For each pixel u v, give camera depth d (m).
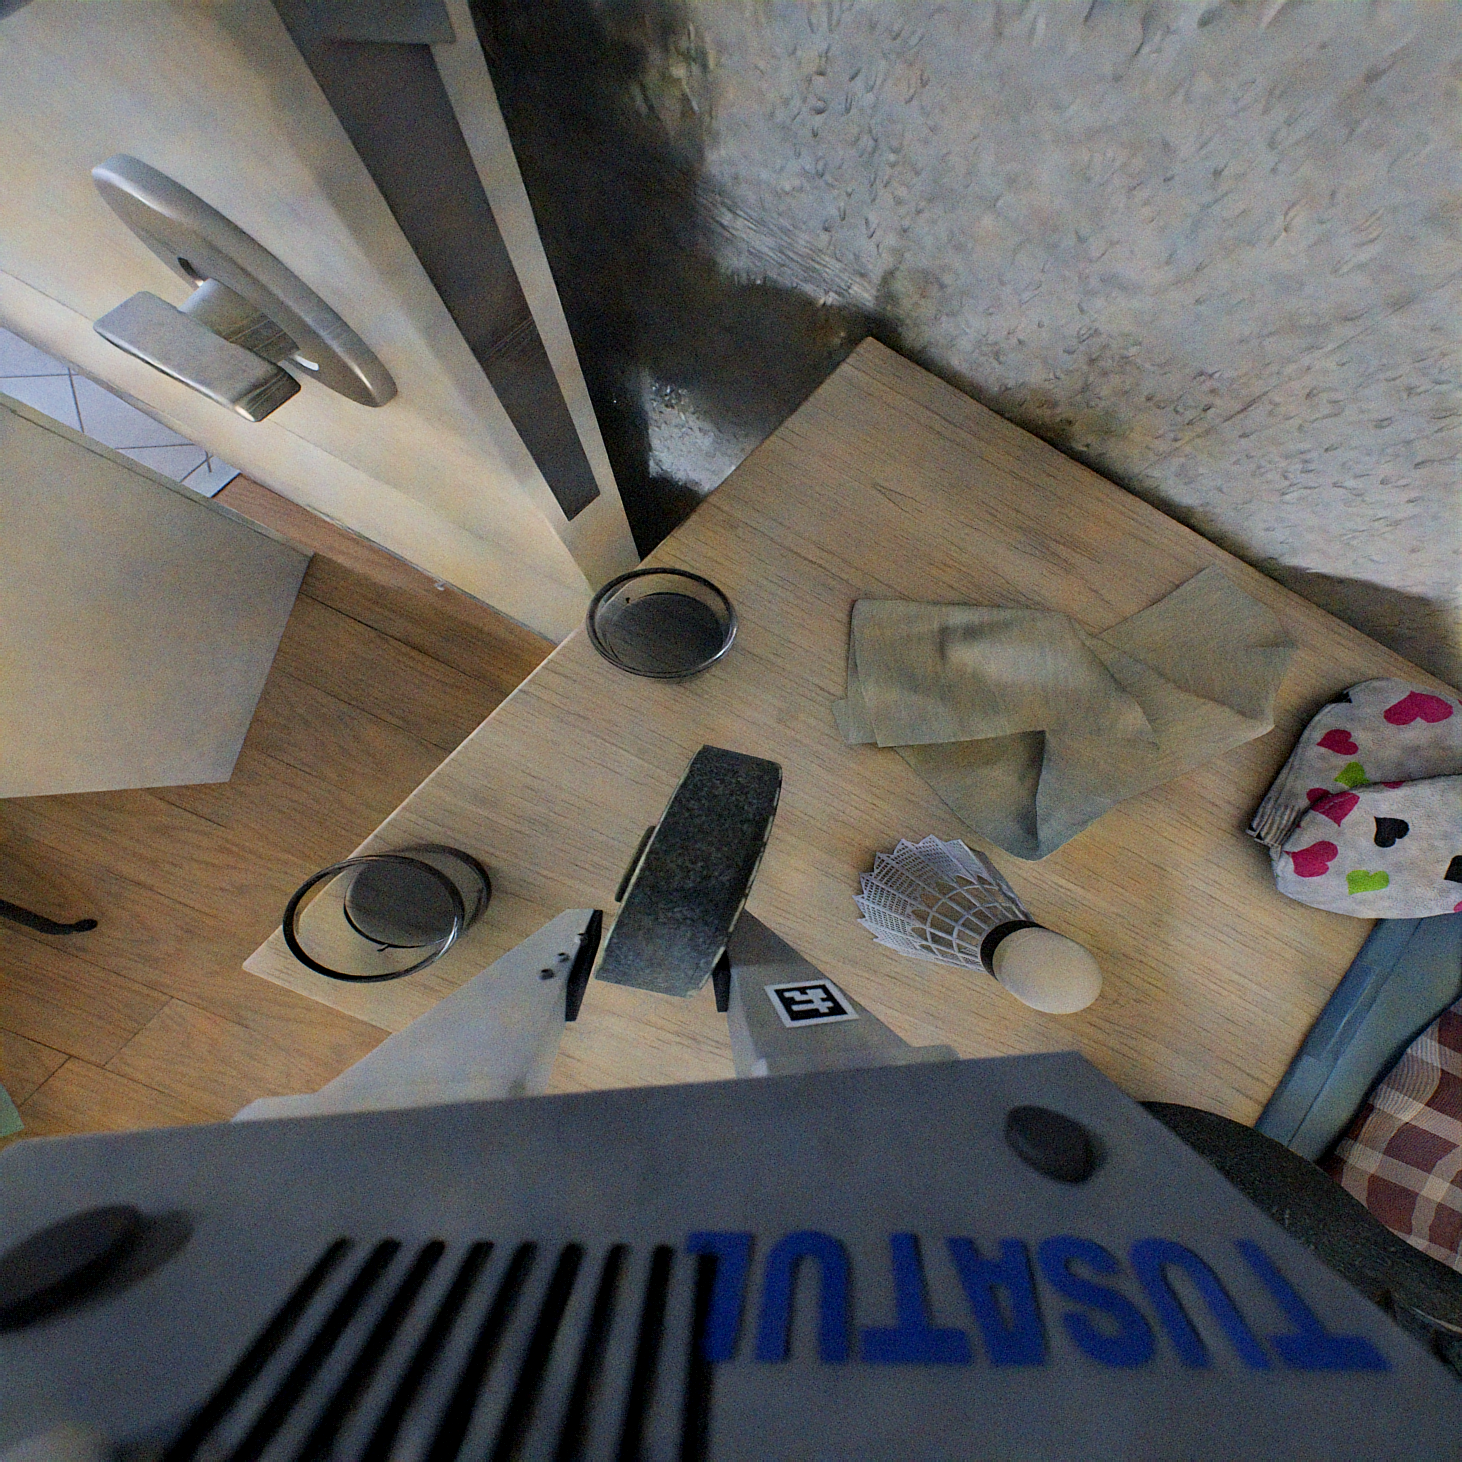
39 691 0.661
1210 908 0.223
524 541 0.237
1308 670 0.237
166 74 0.069
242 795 0.972
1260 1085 0.221
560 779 0.191
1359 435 0.180
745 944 0.104
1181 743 0.211
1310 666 0.238
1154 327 0.179
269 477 0.697
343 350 0.117
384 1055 0.065
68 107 0.089
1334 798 0.208
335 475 0.351
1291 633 0.237
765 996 0.084
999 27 0.133
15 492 0.591
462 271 0.099
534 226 0.103
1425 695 0.213
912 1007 0.203
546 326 0.123
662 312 0.278
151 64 0.069
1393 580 0.225
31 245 0.190
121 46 0.069
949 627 0.210
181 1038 0.935
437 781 0.185
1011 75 0.140
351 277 0.095
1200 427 0.203
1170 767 0.213
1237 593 0.232
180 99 0.073
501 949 0.185
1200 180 0.142
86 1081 0.912
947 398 0.222
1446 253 0.134
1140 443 0.221
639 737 0.196
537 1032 0.072
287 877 0.974
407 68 0.072
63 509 0.635
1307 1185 0.167
